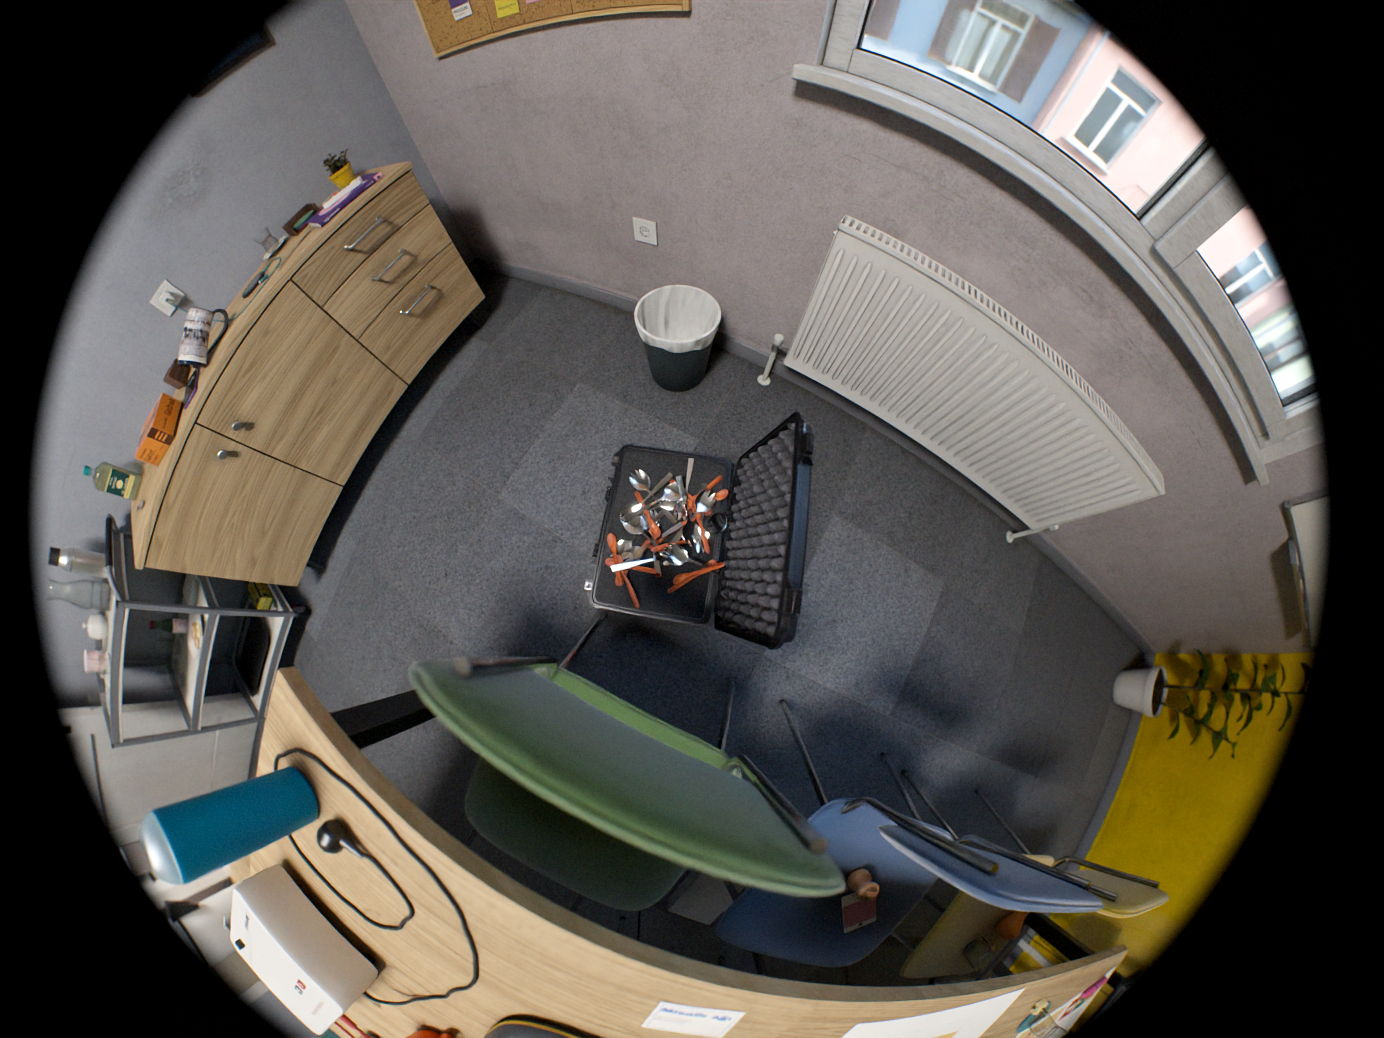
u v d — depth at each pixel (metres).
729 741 0.894
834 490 1.064
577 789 0.183
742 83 0.354
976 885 0.164
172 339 0.303
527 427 1.122
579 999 0.160
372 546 1.027
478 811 0.452
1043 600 0.959
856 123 0.345
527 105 0.497
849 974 0.603
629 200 0.748
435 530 1.041
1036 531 0.879
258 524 0.636
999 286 0.459
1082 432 0.487
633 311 1.225
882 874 0.409
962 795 0.802
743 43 0.273
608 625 0.975
